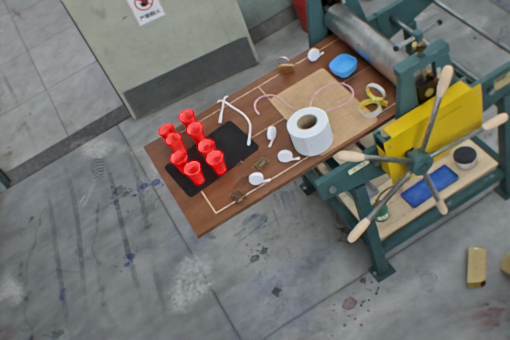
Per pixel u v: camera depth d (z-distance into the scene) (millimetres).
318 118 2531
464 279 3008
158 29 3957
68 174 4228
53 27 5388
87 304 3542
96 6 3741
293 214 3515
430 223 3061
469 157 3096
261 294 3268
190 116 2844
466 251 3091
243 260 3425
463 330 2864
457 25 4042
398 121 2499
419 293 3029
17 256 3911
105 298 3531
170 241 3644
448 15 4120
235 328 3193
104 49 3937
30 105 4811
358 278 3172
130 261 3639
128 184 4015
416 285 3058
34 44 5311
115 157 4199
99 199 4007
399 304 3024
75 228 3915
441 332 2887
